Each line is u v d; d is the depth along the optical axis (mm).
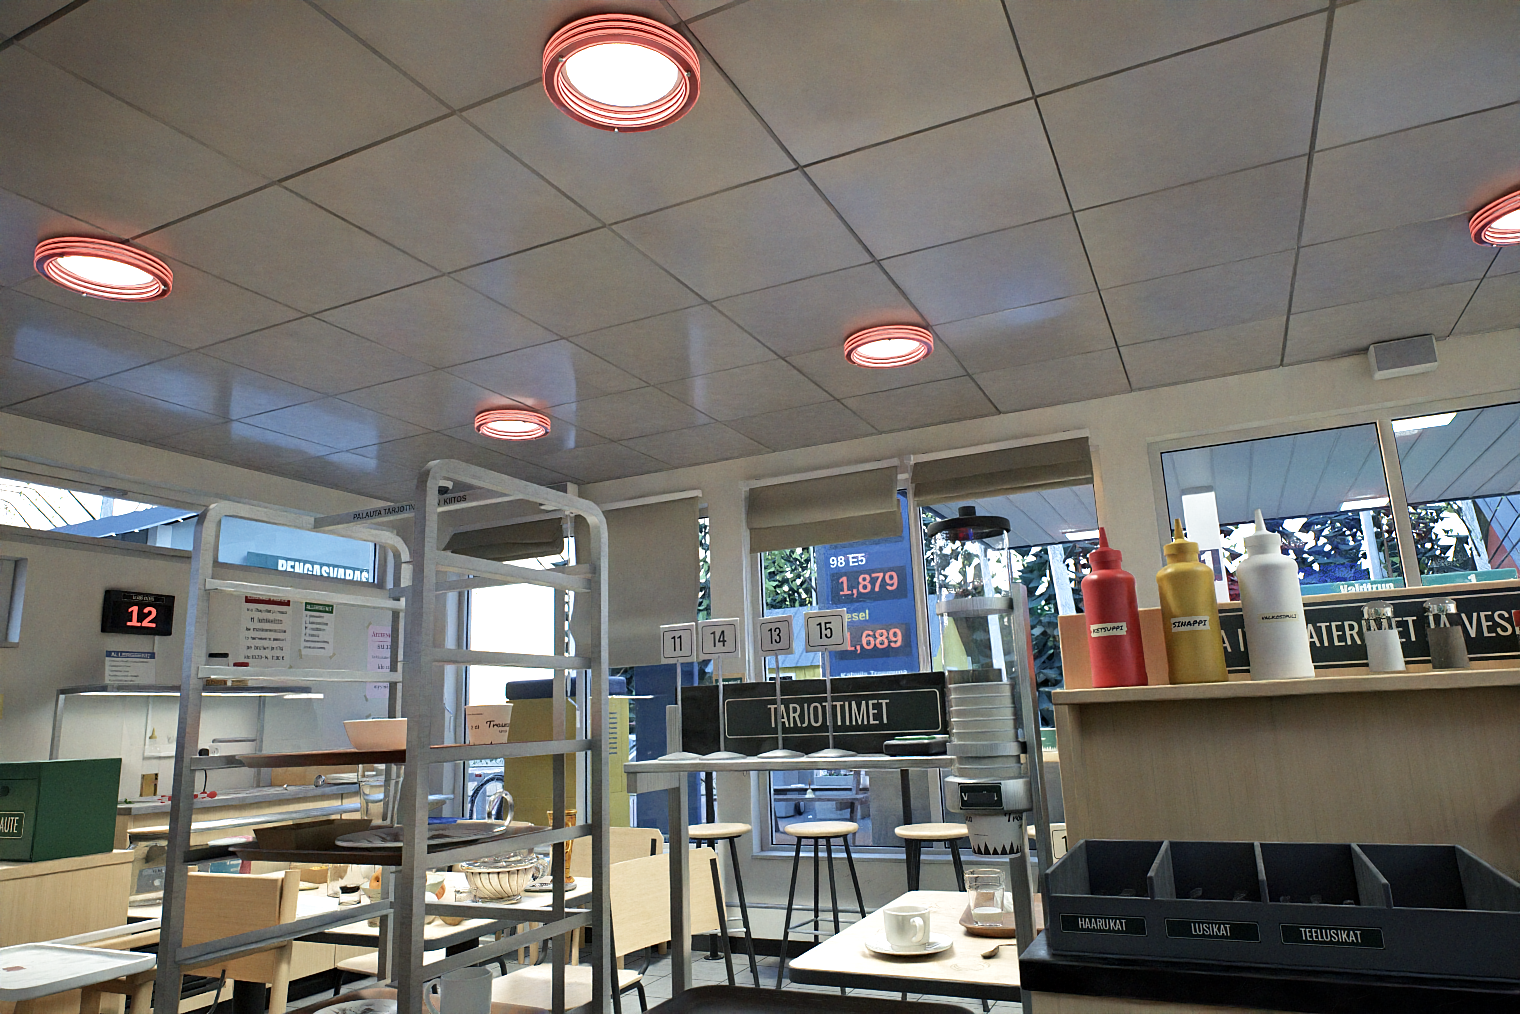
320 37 1956
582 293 3163
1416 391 3917
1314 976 819
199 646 1559
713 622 1490
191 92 2105
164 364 3613
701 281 3112
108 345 3420
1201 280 3257
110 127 2213
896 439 4867
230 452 4752
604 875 1646
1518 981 772
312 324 3316
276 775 4839
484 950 1403
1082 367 4049
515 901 2212
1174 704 1290
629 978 2634
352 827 1607
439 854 1348
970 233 2871
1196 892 1056
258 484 5108
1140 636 1260
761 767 1358
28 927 1970
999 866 4302
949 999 3865
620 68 2028
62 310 3131
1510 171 2649
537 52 2025
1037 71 2151
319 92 2123
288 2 1859
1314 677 1225
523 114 2228
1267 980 830
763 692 1525
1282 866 1067
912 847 4362
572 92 2127
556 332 3467
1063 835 1523
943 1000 3855
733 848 4272
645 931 2184
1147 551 4259
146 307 3135
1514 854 1109
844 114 2277
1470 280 3351
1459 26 2062
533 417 4298
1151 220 2837
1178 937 880
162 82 2070
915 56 2086
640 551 5370
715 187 2566
